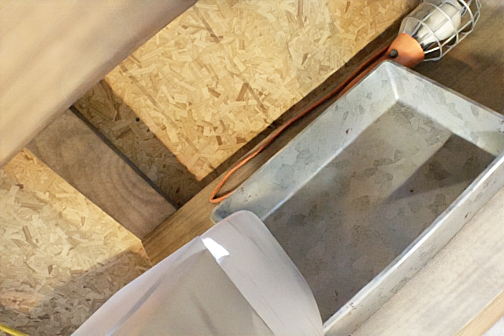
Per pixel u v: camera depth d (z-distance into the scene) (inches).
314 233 25.88
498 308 20.52
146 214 31.31
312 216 26.63
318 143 27.38
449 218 20.28
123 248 36.07
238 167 31.78
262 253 2.46
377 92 27.75
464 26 27.58
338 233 25.16
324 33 33.93
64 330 37.81
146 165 32.98
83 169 27.17
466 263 20.94
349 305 19.19
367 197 25.65
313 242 25.56
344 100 26.80
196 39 29.53
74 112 25.15
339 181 27.20
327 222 25.91
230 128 34.73
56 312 36.30
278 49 32.87
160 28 4.57
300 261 25.22
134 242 36.27
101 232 34.22
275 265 2.52
